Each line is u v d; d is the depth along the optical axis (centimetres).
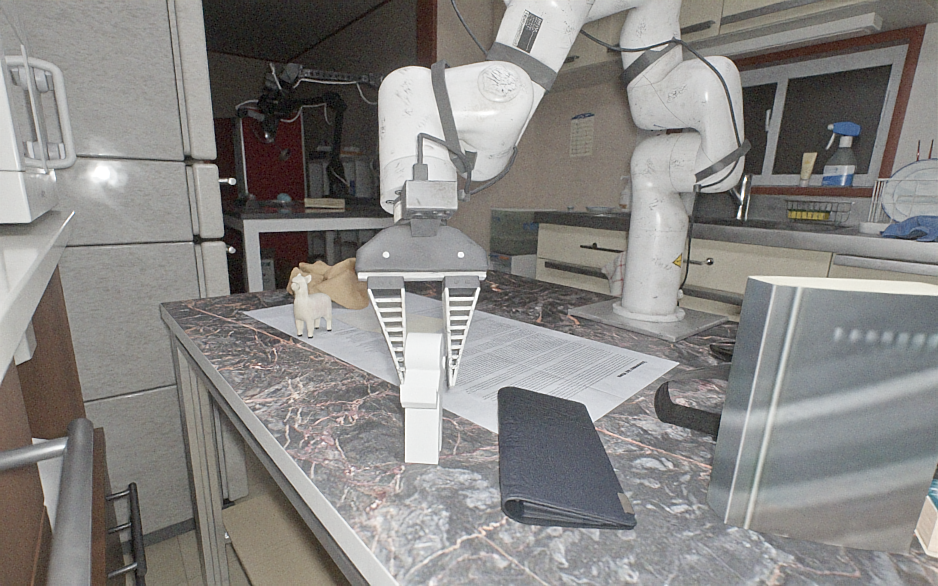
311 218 185.6
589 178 244.9
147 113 102.8
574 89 244.7
